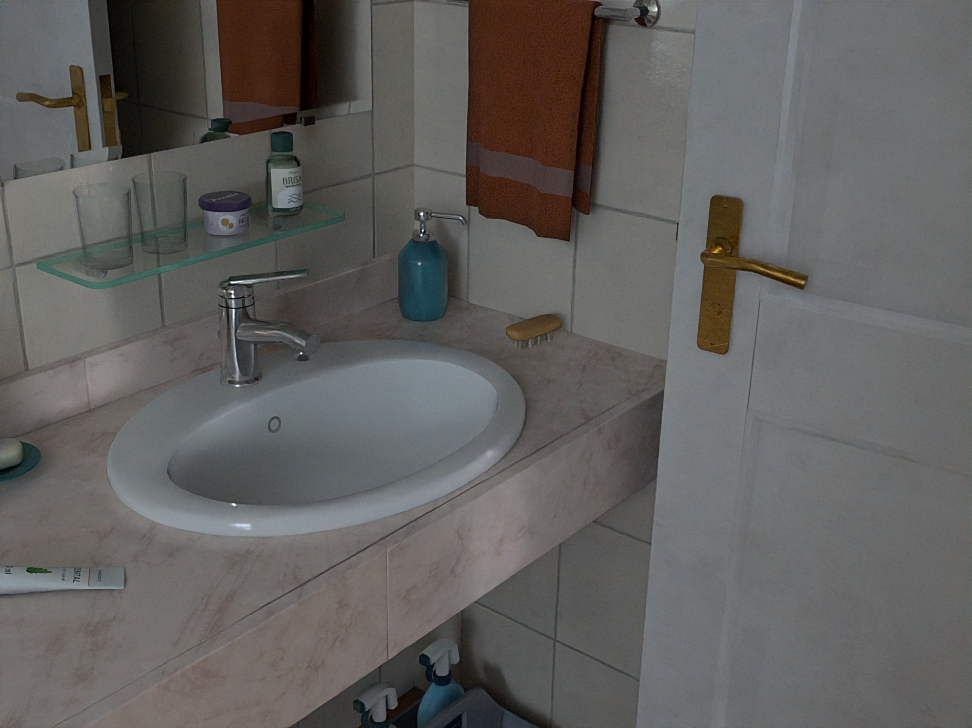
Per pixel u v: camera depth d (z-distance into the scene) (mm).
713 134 1364
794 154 1329
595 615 1940
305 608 1148
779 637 1527
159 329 1583
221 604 1131
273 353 1642
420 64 1836
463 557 1340
